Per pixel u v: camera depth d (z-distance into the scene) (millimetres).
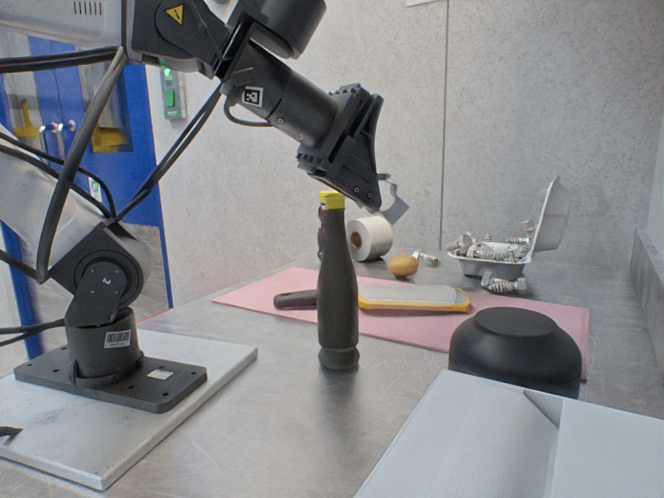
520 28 873
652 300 530
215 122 1349
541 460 245
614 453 230
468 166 984
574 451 233
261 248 1361
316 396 418
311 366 476
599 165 854
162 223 1581
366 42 1045
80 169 389
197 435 364
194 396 402
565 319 577
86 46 375
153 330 585
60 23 344
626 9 780
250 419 384
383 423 374
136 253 402
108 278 380
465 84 950
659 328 467
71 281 380
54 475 321
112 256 384
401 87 1025
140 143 1638
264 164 1284
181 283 1603
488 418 259
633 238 850
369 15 1027
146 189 433
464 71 945
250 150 1300
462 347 366
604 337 527
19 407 390
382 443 348
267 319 614
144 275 399
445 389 297
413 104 1019
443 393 292
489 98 931
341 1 1055
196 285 1561
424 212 1061
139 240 440
